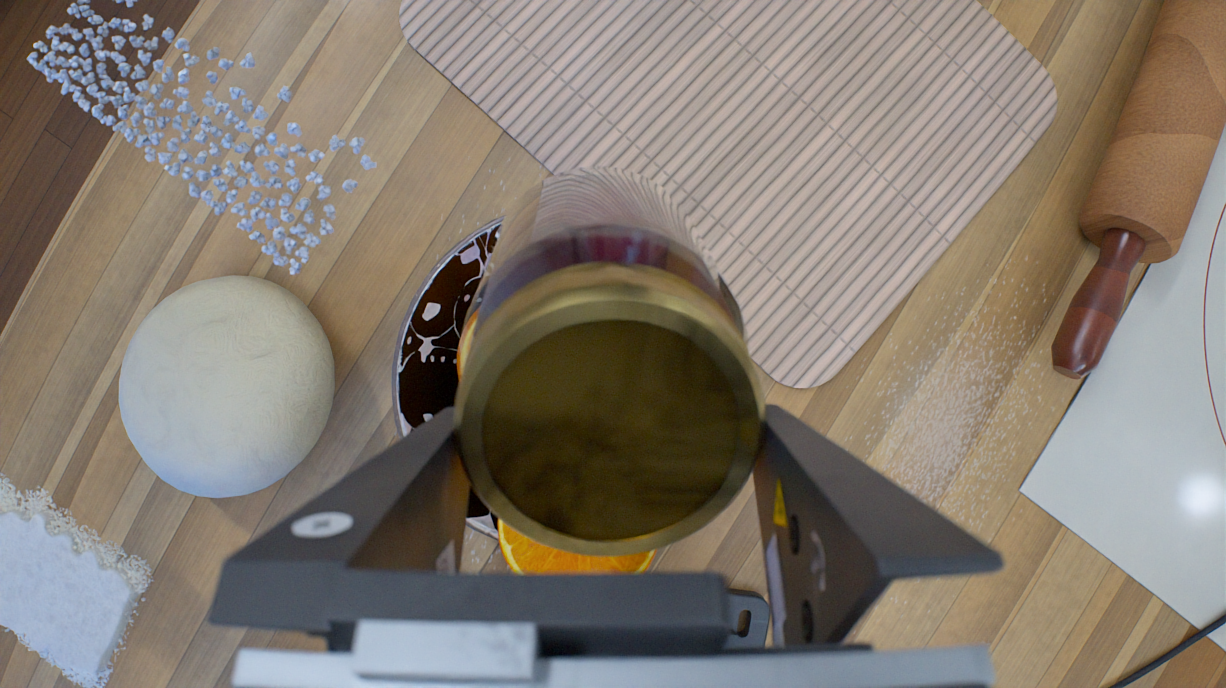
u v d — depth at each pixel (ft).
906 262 1.313
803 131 1.311
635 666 0.302
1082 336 1.202
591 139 1.306
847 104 1.312
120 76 4.242
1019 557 1.331
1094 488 1.327
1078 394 1.327
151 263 1.312
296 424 1.114
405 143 1.319
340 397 1.316
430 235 1.319
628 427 0.556
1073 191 1.334
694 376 0.538
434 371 1.187
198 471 1.078
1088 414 1.327
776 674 0.298
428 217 1.319
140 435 1.082
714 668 0.300
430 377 1.180
